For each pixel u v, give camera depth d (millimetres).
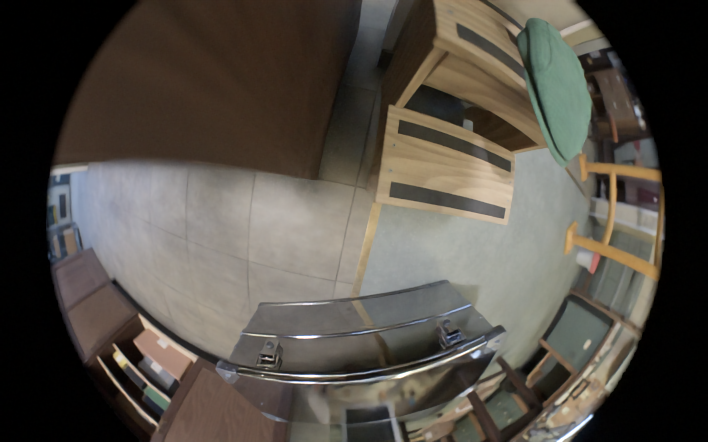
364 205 566
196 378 426
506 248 654
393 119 307
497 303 722
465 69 144
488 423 328
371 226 579
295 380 280
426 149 322
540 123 113
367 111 510
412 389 312
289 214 553
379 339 415
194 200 511
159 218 501
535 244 679
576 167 631
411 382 302
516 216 628
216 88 59
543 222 660
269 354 340
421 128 312
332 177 543
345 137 522
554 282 803
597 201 633
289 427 462
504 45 95
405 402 332
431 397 342
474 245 629
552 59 53
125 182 424
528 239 664
